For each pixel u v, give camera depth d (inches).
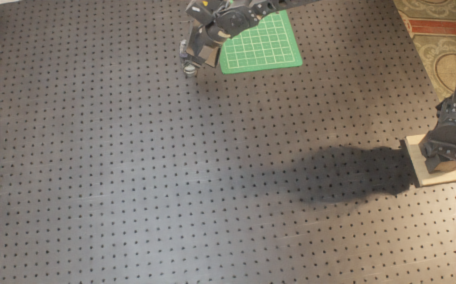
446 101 34.61
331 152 40.25
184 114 42.20
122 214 37.43
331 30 47.44
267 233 36.65
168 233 36.65
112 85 43.88
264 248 36.06
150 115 42.16
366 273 34.94
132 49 46.11
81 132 41.29
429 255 35.55
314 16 48.43
